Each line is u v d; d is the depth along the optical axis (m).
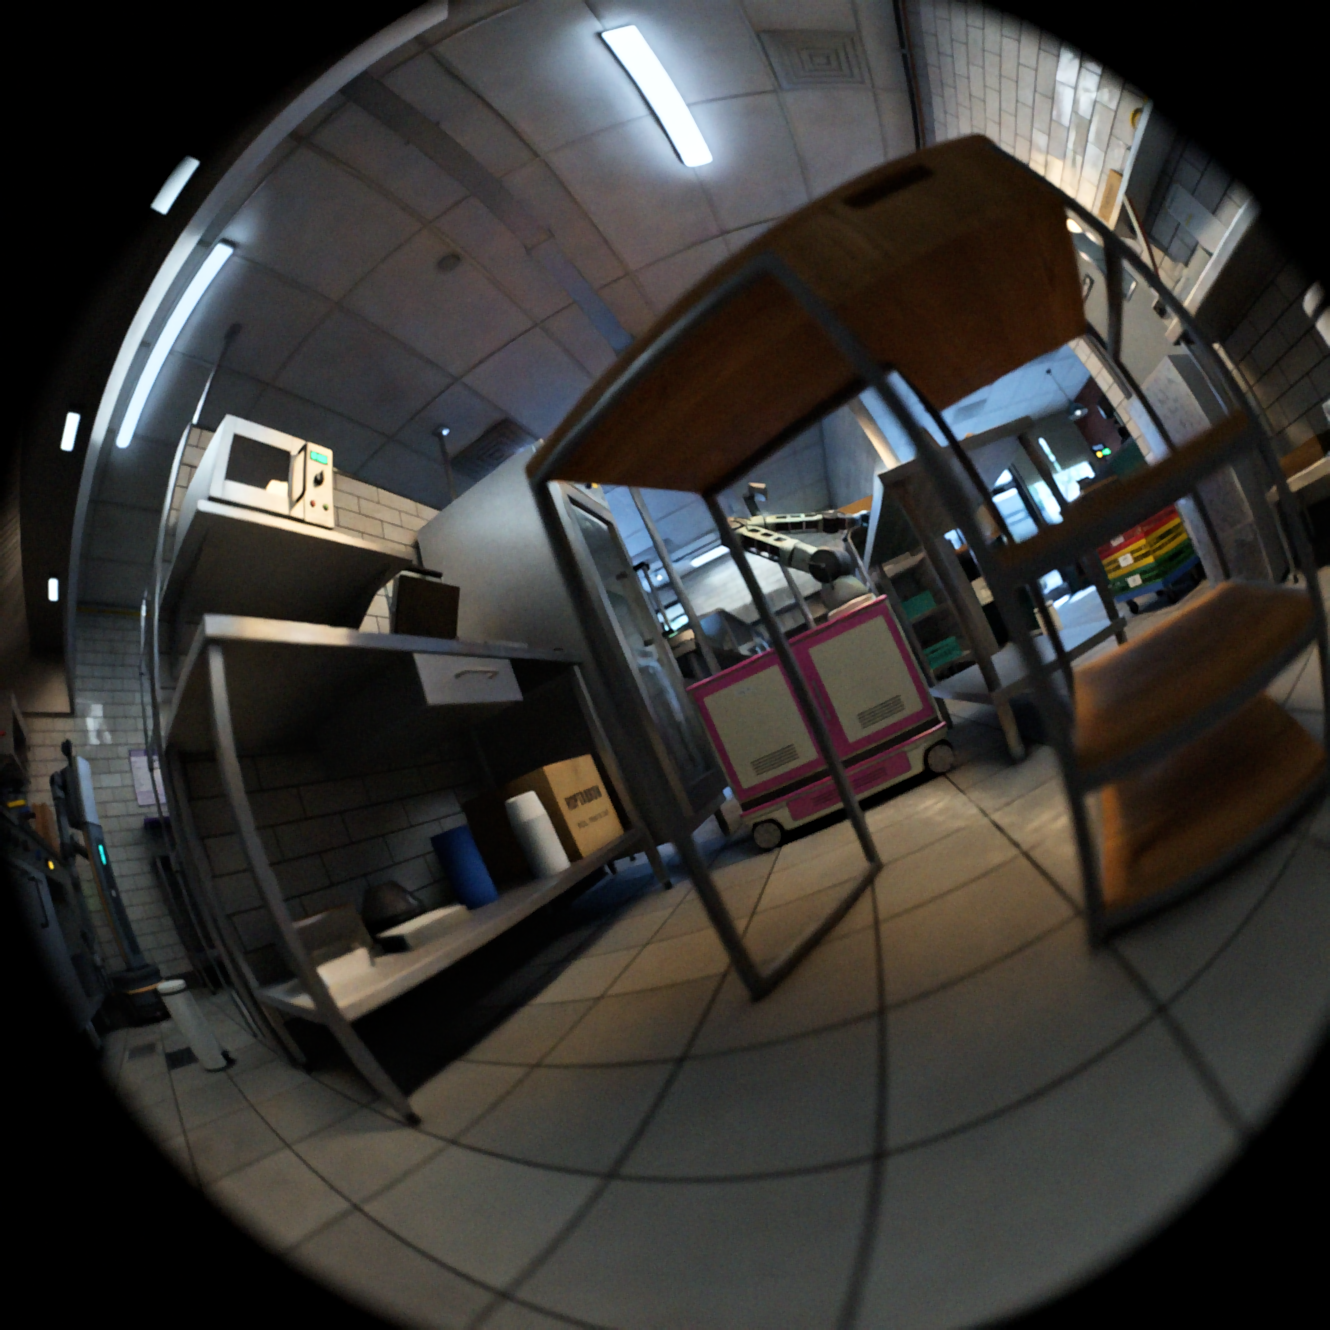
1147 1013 0.218
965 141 0.241
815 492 7.163
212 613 0.975
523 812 1.438
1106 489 0.352
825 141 1.371
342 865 1.201
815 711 1.156
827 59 0.529
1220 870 0.274
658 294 2.588
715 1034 0.676
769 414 0.976
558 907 2.111
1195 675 0.350
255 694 0.790
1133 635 1.803
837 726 1.730
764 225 2.157
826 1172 0.272
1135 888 0.372
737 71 0.712
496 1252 0.129
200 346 0.795
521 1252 0.142
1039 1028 0.338
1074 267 0.373
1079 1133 0.134
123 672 1.502
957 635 4.061
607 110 0.931
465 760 2.029
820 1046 0.537
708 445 1.015
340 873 1.178
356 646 0.905
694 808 1.888
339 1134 0.312
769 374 0.832
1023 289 0.458
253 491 0.836
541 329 2.501
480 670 1.249
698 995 0.850
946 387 0.757
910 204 0.361
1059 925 0.507
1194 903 0.299
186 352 0.718
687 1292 0.094
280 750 1.144
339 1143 0.279
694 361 0.726
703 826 2.994
